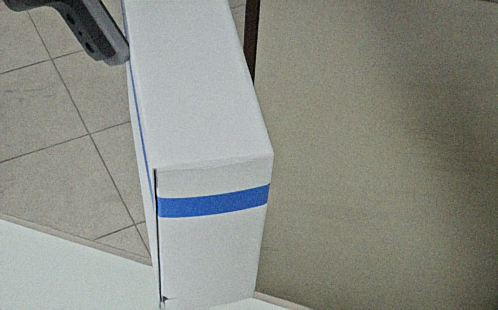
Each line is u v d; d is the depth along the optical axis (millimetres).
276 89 935
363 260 1145
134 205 1626
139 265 599
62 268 596
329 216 1092
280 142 1007
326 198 1063
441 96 854
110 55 351
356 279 1191
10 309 572
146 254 1546
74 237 622
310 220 1115
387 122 913
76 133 1760
